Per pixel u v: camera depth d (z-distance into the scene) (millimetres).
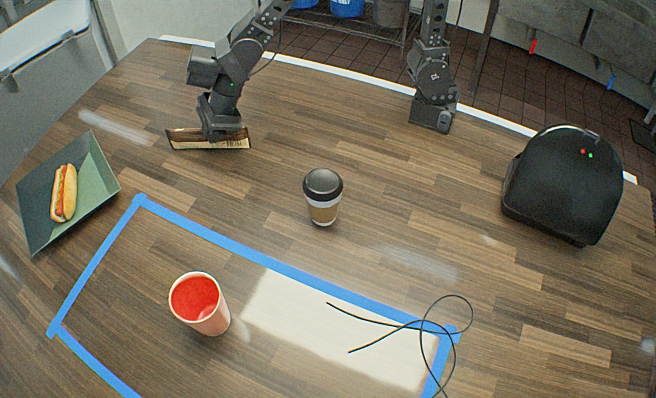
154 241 689
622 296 580
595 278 611
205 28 2123
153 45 1118
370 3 2604
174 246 683
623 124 2076
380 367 551
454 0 2282
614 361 504
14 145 1381
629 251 638
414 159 795
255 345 575
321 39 2543
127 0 1494
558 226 609
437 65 704
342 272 650
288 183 764
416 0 2421
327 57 2404
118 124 892
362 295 624
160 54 1078
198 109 757
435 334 578
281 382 540
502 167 780
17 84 1206
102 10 1479
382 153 806
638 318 545
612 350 518
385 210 722
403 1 2285
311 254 671
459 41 2508
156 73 1015
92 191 762
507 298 606
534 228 687
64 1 1421
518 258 651
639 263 618
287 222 711
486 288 620
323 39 2543
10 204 747
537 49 2228
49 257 663
